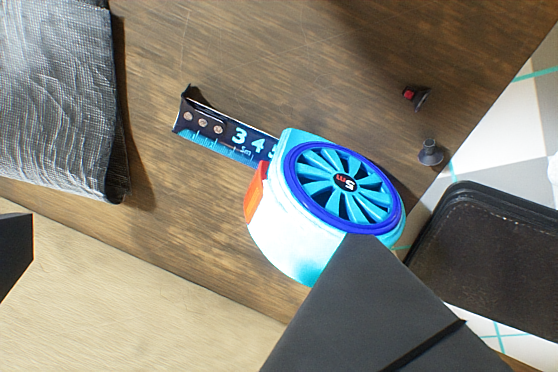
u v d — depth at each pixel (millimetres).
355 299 50
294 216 179
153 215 288
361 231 180
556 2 170
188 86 222
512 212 212
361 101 211
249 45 208
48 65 233
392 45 193
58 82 238
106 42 218
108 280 295
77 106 243
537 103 192
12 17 222
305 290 295
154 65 225
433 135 212
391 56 196
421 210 237
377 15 187
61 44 224
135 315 285
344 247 75
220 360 283
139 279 304
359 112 214
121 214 294
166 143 252
